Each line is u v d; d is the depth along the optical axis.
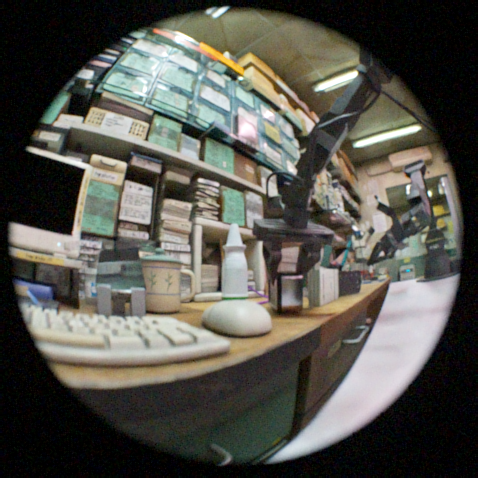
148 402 0.080
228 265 0.428
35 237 0.217
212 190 0.684
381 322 0.187
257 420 0.161
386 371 0.075
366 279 1.173
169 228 0.552
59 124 0.321
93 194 0.402
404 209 4.486
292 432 0.214
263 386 0.177
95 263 0.333
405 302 0.259
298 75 1.438
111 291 0.208
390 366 0.079
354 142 2.310
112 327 0.133
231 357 0.139
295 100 1.474
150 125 0.558
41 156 0.234
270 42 1.084
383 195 2.510
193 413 0.118
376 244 0.441
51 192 0.257
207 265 0.679
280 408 0.190
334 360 0.303
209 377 0.113
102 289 0.197
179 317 0.311
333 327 0.263
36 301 0.158
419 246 4.023
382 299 1.391
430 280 0.436
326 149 0.277
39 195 0.232
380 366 0.085
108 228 0.423
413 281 0.605
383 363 0.087
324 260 1.106
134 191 0.526
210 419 0.125
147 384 0.084
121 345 0.103
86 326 0.129
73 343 0.081
